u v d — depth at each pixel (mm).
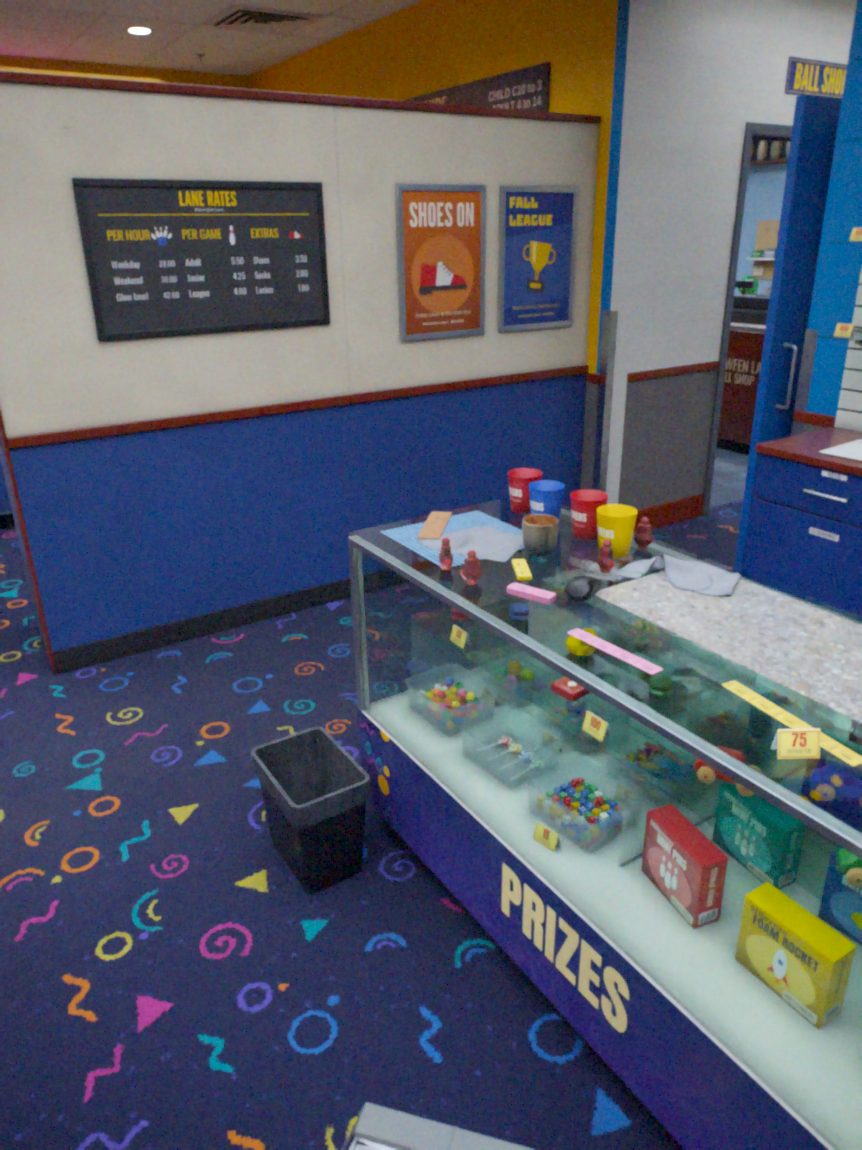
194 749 2823
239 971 1967
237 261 3209
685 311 4421
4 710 3077
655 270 4213
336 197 3350
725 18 3956
